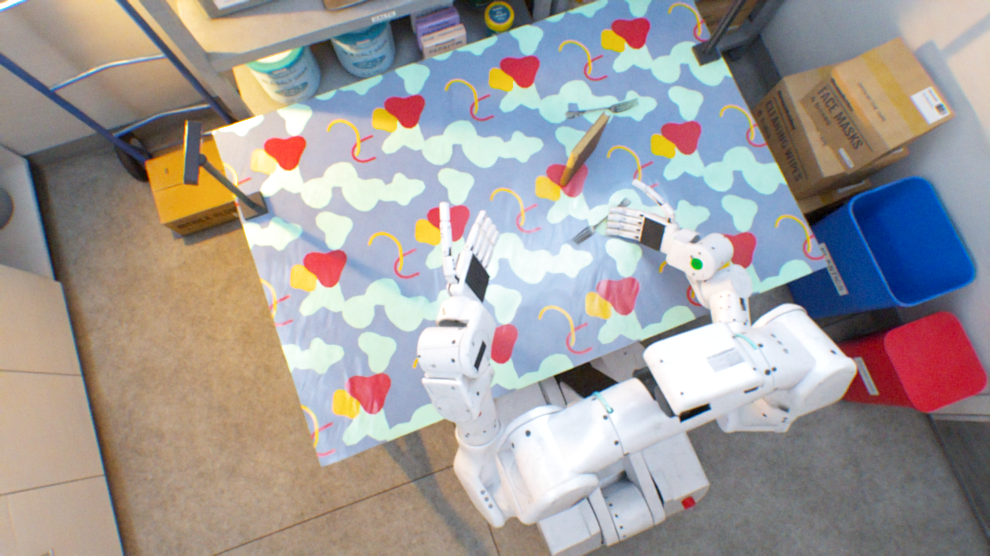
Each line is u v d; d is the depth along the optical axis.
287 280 1.404
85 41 1.744
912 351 1.759
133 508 2.002
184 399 2.075
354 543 1.995
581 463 0.834
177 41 1.249
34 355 1.794
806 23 2.040
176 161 2.072
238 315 2.137
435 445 2.063
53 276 2.047
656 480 1.674
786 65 2.206
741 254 1.440
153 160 2.071
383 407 1.351
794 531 2.032
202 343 2.115
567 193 1.461
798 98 1.757
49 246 2.165
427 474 2.044
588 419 0.840
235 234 2.196
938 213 1.737
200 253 2.179
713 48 1.506
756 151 1.494
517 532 2.012
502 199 1.455
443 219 0.935
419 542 2.000
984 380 1.758
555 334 1.392
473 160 1.473
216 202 2.048
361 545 1.994
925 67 1.667
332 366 1.367
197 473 2.028
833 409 2.116
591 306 1.407
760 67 2.346
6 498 1.516
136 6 1.689
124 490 2.012
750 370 0.730
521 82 1.518
